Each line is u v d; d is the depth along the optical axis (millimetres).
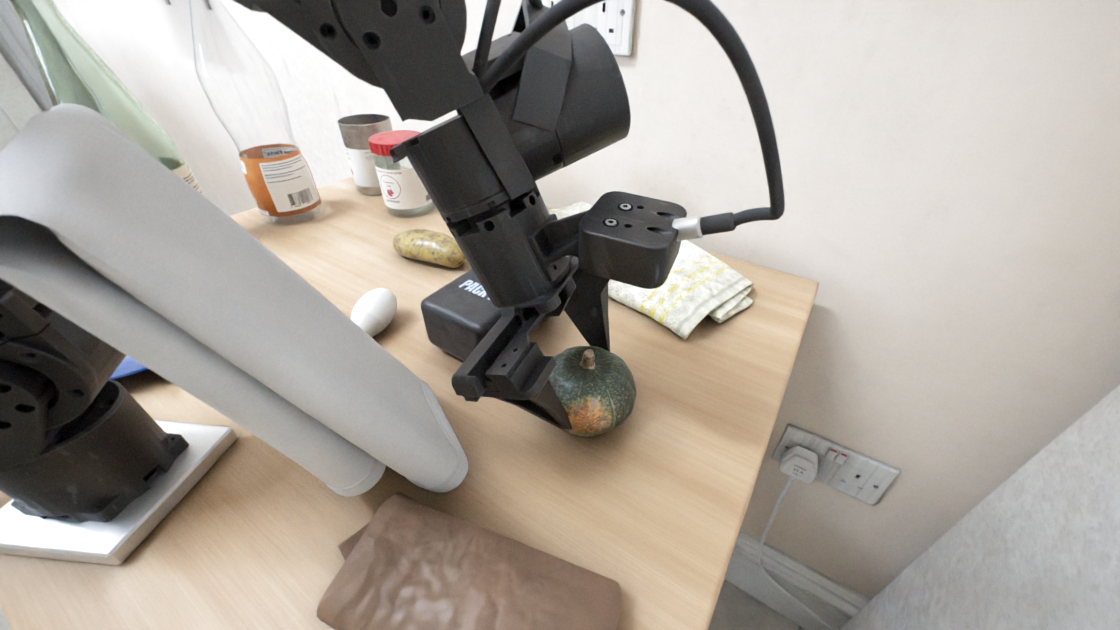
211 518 270
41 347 200
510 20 572
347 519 270
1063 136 361
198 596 237
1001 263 422
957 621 458
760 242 540
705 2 129
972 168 399
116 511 259
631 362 387
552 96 205
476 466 301
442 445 262
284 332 175
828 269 511
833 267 507
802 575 796
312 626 225
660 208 223
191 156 1412
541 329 423
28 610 234
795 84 438
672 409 344
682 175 552
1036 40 344
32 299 199
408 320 432
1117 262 382
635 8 481
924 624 511
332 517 271
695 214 569
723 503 281
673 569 248
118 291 138
